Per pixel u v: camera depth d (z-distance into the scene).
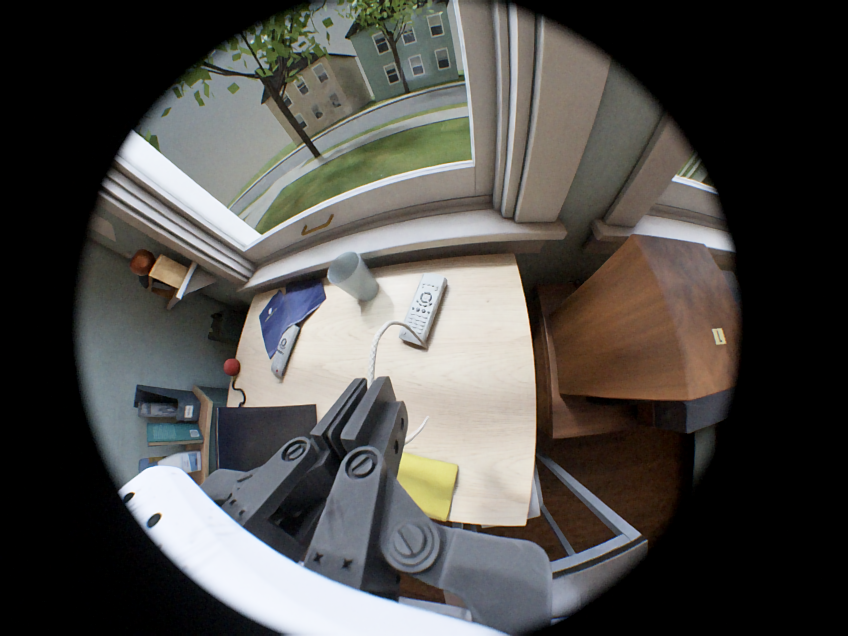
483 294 0.325
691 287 0.071
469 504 0.206
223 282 0.598
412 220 0.369
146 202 0.176
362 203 0.355
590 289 0.212
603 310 0.185
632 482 0.397
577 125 0.104
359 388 0.074
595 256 0.325
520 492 0.190
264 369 0.451
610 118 0.081
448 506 0.210
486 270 0.340
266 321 0.520
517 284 0.309
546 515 0.420
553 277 0.450
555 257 0.369
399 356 0.335
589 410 0.272
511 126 0.151
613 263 0.155
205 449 0.429
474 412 0.262
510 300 0.304
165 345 0.514
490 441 0.237
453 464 0.236
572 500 0.509
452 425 0.265
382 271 0.422
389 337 0.356
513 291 0.308
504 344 0.283
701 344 0.056
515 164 0.194
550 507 0.538
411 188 0.316
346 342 0.384
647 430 0.463
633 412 0.223
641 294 0.116
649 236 0.104
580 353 0.244
